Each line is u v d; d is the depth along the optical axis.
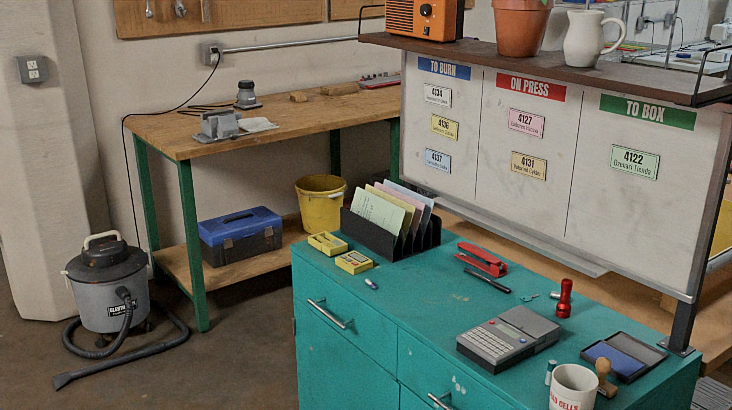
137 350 2.839
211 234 3.065
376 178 3.815
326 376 1.788
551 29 4.782
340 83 3.589
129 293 2.715
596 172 1.362
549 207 1.487
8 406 2.501
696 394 2.222
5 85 2.609
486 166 1.620
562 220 1.465
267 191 3.710
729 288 1.626
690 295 1.248
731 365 2.398
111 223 3.210
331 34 3.641
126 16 2.923
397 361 1.475
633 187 1.299
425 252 1.732
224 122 2.595
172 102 3.205
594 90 1.319
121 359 2.728
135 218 3.194
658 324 1.476
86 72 2.919
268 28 3.395
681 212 1.229
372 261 1.646
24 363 2.755
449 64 1.641
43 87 2.695
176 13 3.014
